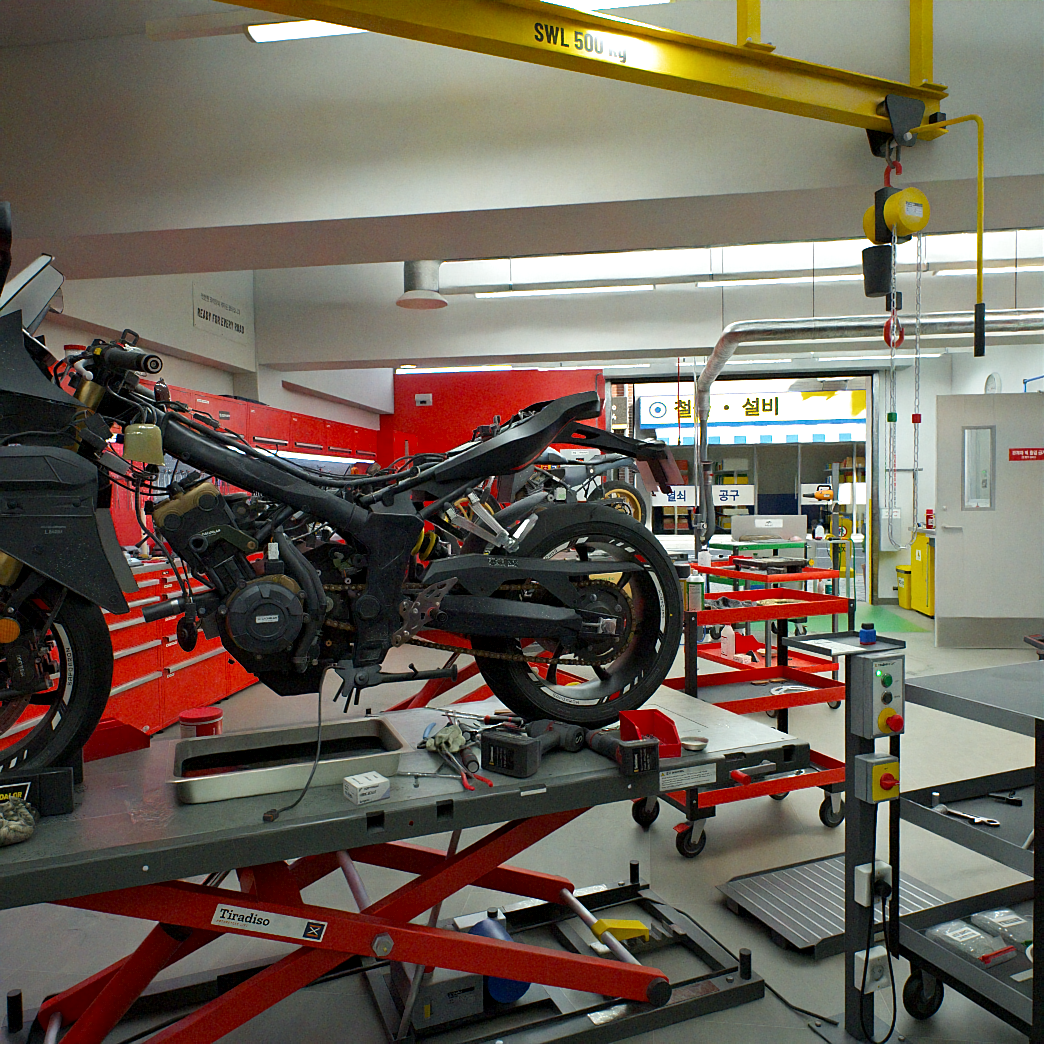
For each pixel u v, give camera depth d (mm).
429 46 2999
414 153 3023
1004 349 7871
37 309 1865
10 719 1721
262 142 3103
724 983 2186
